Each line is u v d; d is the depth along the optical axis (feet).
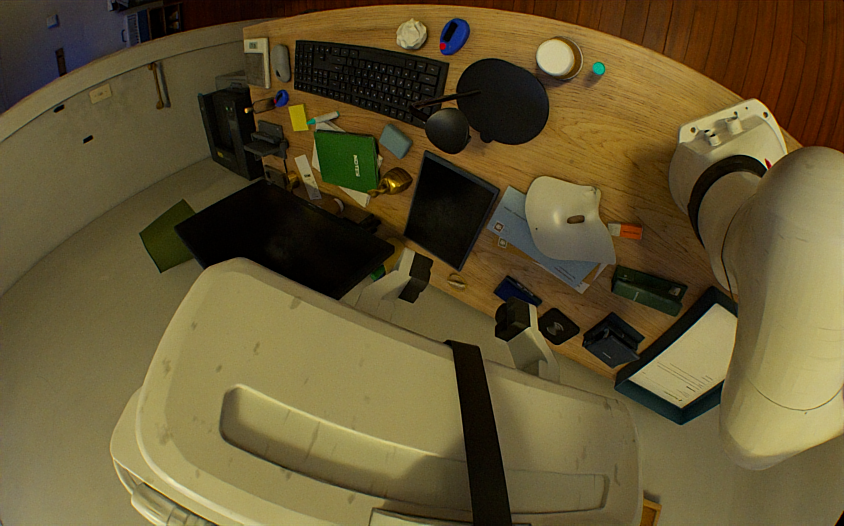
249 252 1.799
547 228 1.584
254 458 0.178
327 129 2.265
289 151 2.834
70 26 3.389
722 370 1.174
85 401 1.336
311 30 1.805
